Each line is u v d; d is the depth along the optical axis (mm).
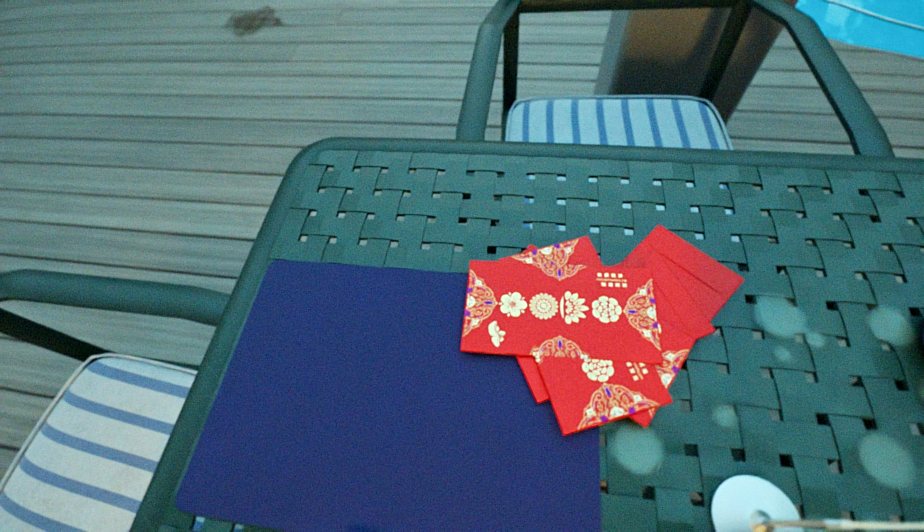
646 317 353
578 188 448
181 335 1221
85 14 2304
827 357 339
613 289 369
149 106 1801
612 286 370
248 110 1723
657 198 434
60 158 1680
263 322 394
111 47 2089
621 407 321
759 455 309
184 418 358
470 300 378
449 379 352
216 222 1429
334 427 340
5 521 562
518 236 424
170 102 1802
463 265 413
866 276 373
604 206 434
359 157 501
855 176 428
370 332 380
